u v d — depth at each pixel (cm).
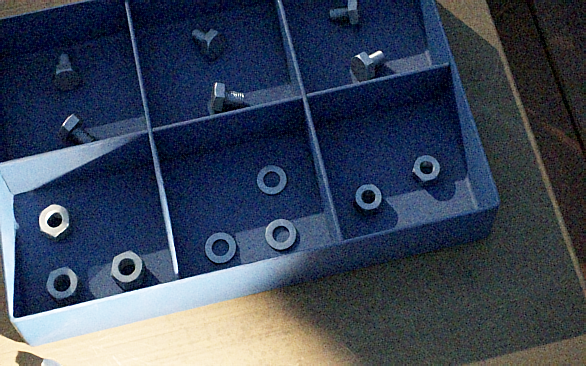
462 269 67.0
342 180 69.2
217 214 68.3
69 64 71.2
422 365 64.4
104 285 66.4
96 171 69.0
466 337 65.1
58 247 67.5
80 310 61.8
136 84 72.4
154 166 65.6
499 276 66.7
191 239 67.6
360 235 67.6
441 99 71.6
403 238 64.3
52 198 68.9
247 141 70.4
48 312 61.3
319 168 65.8
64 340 65.3
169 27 74.3
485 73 73.0
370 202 68.5
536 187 69.3
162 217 68.3
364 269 67.0
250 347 65.0
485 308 65.9
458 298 66.2
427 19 72.0
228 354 64.8
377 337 65.2
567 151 160.9
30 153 70.3
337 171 69.5
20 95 72.2
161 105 71.7
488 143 70.7
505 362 64.4
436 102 71.6
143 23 73.7
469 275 66.8
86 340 65.3
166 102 71.8
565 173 159.3
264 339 65.2
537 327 65.3
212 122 67.3
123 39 74.0
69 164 67.5
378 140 70.4
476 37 74.2
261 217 68.2
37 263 67.0
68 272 65.7
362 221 68.0
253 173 69.5
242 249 67.3
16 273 65.2
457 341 65.0
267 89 72.2
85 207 68.6
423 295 66.3
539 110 163.9
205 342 65.2
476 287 66.4
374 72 71.4
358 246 63.7
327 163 69.8
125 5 70.6
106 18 72.2
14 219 68.0
